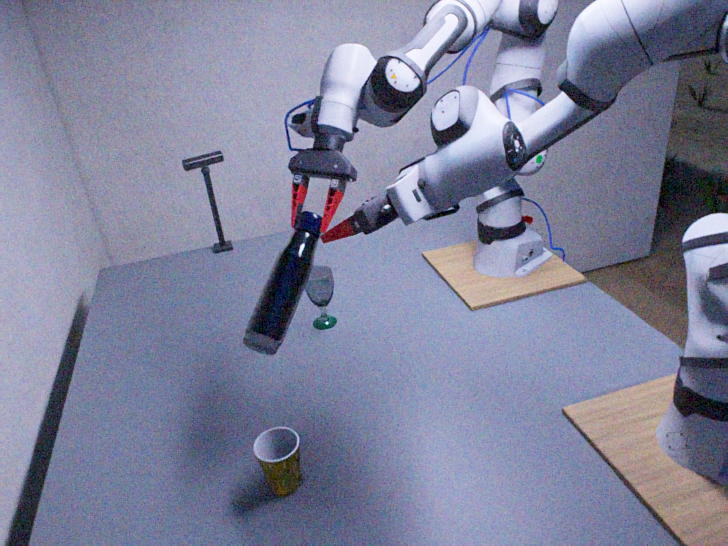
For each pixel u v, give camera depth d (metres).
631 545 0.826
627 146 2.935
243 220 2.534
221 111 2.305
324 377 1.234
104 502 0.991
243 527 0.919
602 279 3.150
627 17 0.690
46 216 1.727
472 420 1.079
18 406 1.244
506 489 0.934
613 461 0.946
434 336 1.327
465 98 0.830
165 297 1.617
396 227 1.879
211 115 2.301
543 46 1.291
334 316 1.444
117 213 2.367
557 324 1.320
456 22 1.058
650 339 1.238
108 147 2.246
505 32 1.250
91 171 2.267
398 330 1.362
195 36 2.159
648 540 0.830
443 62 2.471
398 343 1.316
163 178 2.357
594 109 0.802
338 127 1.050
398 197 0.817
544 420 1.060
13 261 1.396
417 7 2.339
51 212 1.784
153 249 2.478
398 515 0.911
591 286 1.448
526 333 1.302
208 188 1.758
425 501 0.929
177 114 2.263
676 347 1.206
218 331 1.435
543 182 2.889
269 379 1.247
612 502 0.892
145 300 1.613
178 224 2.460
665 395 1.067
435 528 0.884
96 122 2.194
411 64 0.991
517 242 1.477
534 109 1.338
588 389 1.121
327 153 1.059
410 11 2.339
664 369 1.149
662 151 3.012
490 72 2.551
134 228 2.415
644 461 0.939
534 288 1.442
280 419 1.133
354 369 1.248
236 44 2.211
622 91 2.784
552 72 2.635
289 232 1.929
